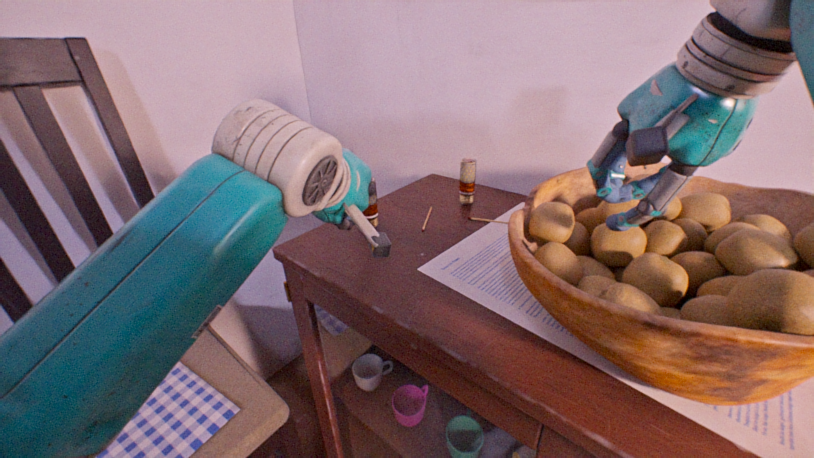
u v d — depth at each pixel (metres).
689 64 0.217
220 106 0.856
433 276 0.436
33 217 0.592
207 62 0.808
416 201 0.654
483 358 0.319
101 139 0.696
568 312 0.255
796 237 0.275
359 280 0.432
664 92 0.234
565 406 0.275
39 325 0.157
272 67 0.933
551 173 0.650
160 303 0.169
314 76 0.982
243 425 0.607
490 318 0.366
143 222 0.185
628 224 0.298
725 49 0.198
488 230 0.543
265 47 0.904
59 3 0.604
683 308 0.265
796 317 0.195
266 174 0.217
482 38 0.638
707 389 0.236
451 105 0.733
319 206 0.283
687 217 0.380
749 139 0.462
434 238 0.524
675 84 0.227
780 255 0.273
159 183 0.797
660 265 0.294
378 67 0.821
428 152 0.820
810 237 0.263
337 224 0.388
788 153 0.443
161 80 0.748
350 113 0.943
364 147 0.959
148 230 0.183
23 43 0.545
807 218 0.351
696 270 0.308
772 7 0.174
